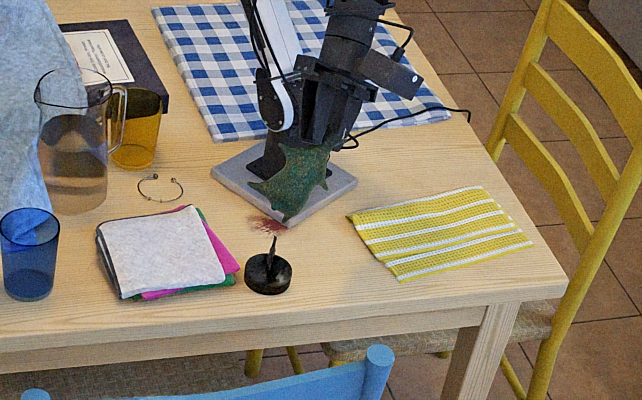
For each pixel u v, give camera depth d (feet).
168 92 6.596
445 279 5.727
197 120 6.435
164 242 5.545
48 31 6.569
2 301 5.253
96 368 6.381
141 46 6.759
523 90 7.552
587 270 6.798
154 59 6.823
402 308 5.618
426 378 8.727
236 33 7.100
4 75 6.325
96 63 6.559
